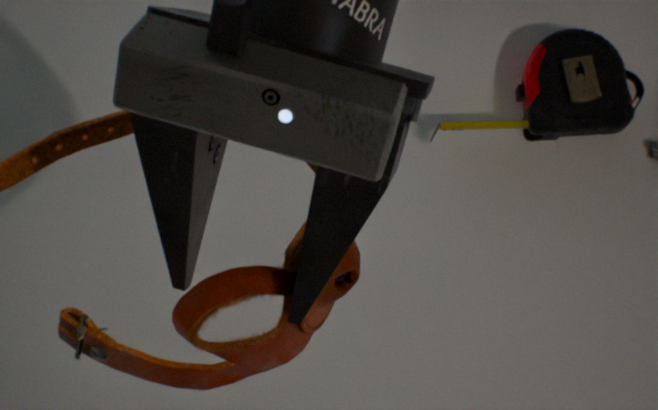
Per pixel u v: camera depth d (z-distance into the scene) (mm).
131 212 781
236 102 383
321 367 766
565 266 779
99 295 771
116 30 802
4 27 801
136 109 392
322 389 763
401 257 778
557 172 789
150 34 387
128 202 782
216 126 389
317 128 382
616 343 771
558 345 770
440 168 789
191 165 438
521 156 791
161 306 771
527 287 776
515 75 800
